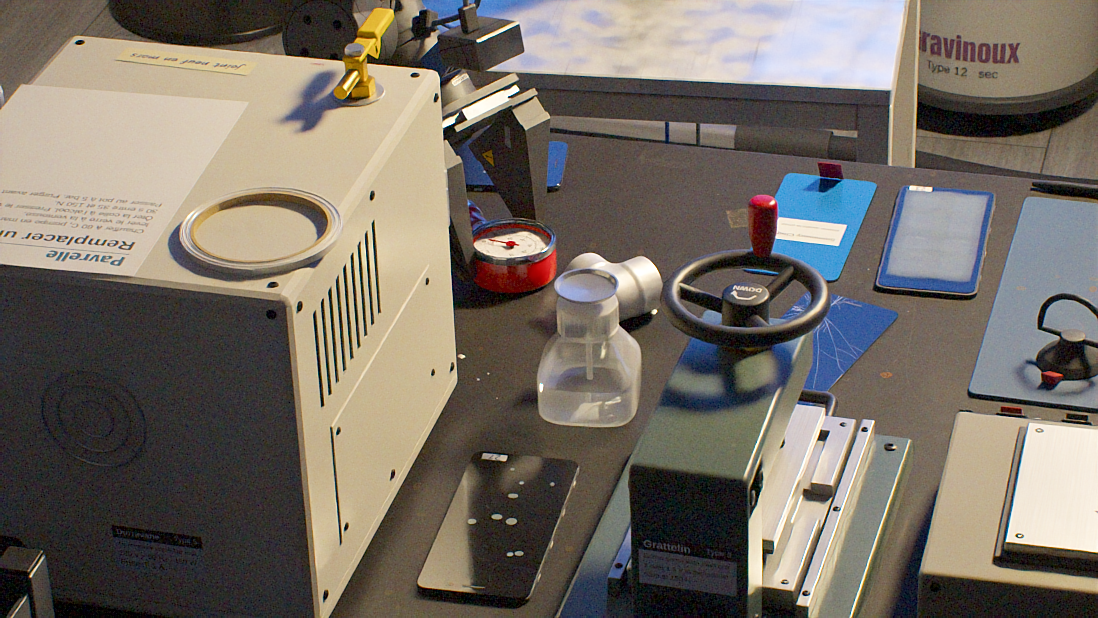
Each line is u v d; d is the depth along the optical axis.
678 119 2.432
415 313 1.857
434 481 1.902
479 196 2.216
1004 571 1.681
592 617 1.730
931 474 1.890
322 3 2.015
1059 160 3.757
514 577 1.803
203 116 1.811
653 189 2.216
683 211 2.187
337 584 1.768
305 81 1.846
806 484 1.818
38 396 1.706
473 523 1.852
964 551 1.699
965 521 1.724
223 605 1.751
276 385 1.656
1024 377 1.977
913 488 1.878
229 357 1.655
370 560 1.832
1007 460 1.775
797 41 2.460
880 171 2.228
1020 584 1.672
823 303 1.716
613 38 2.476
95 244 1.682
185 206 1.717
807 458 1.803
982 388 1.967
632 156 2.261
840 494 1.806
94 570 1.764
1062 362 1.976
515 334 2.049
